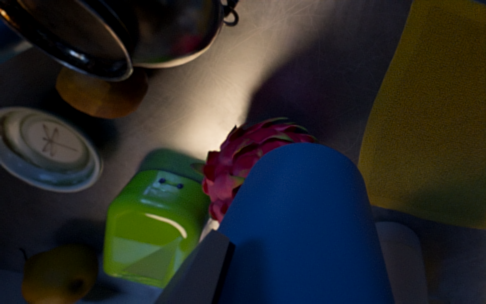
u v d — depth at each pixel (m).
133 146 0.337
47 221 0.391
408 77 0.292
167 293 0.056
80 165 0.337
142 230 0.330
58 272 0.362
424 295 0.326
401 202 0.362
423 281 0.339
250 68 0.295
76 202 0.376
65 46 0.205
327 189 0.113
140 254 0.348
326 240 0.093
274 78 0.299
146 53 0.199
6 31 0.235
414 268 0.340
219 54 0.289
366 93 0.305
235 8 0.270
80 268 0.373
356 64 0.291
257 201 0.103
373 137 0.321
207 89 0.305
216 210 0.258
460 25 0.270
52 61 0.294
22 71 0.299
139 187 0.328
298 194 0.107
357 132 0.325
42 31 0.198
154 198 0.322
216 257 0.066
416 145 0.327
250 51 0.287
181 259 0.351
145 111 0.317
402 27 0.275
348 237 0.097
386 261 0.336
